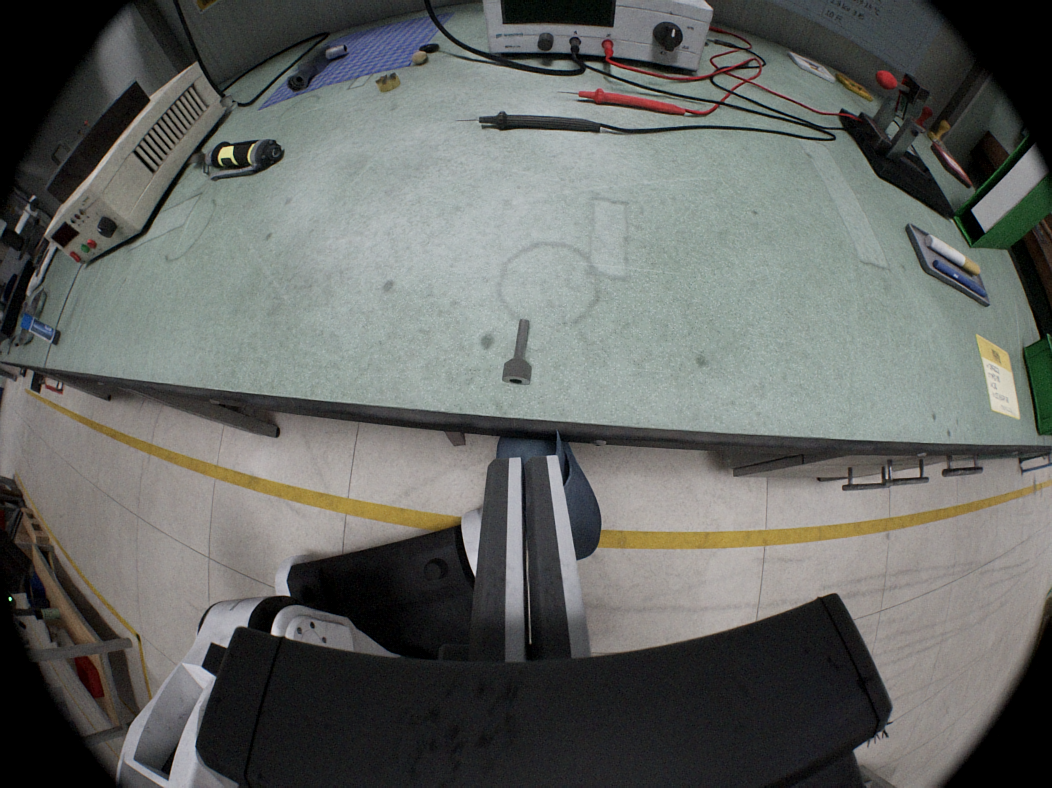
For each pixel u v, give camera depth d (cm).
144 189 23.6
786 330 19.1
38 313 28.3
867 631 72.5
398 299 20.6
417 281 20.8
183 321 21.7
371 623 69.3
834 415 17.5
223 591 85.7
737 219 21.5
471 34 32.3
